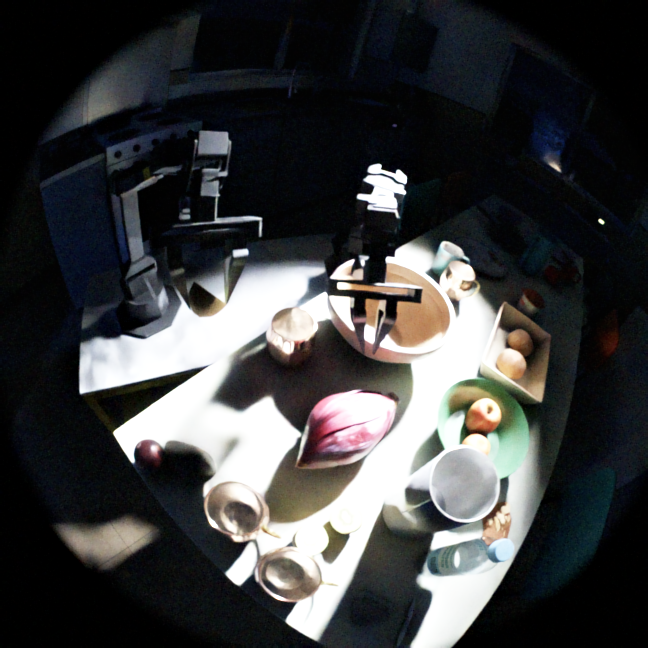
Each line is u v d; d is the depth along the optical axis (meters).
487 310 0.960
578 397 1.553
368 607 0.361
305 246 1.179
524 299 0.967
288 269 1.072
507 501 0.540
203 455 0.454
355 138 2.374
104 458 1.008
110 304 0.810
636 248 2.107
